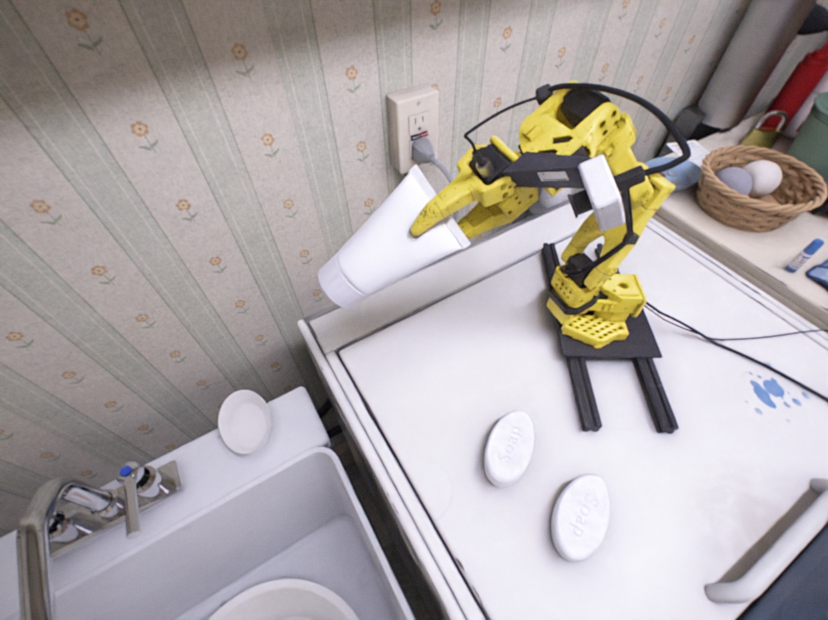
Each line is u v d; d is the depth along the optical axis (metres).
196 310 0.656
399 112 0.567
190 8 0.405
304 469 0.634
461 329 0.628
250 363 0.812
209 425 0.878
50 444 0.683
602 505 0.445
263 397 0.913
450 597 0.421
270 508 0.658
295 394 0.675
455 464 0.502
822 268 0.689
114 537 0.547
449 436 0.524
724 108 0.928
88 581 0.521
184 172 0.505
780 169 0.771
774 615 0.408
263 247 0.642
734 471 0.492
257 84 0.482
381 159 0.647
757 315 0.638
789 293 0.681
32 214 0.451
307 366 0.922
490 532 0.455
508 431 0.500
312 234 0.676
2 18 0.346
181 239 0.562
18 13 0.348
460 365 0.589
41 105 0.395
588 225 0.482
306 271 0.724
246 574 0.775
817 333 0.620
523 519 0.463
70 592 0.515
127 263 0.544
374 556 0.636
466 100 0.657
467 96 0.653
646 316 0.607
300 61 0.490
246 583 0.769
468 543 0.448
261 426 0.637
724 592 0.400
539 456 0.506
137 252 0.542
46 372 0.590
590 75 0.770
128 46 0.399
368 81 0.551
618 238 0.451
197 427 0.860
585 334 0.567
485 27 0.588
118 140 0.447
